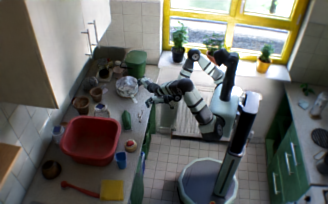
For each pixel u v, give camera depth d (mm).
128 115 1809
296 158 1805
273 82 2224
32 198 1387
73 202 1387
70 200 1395
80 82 2074
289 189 1842
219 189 2046
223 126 1514
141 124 1803
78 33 1206
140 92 2027
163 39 2198
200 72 2271
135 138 1718
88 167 1552
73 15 1124
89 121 1649
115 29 2078
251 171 2575
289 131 2008
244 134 1563
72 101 1881
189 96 1351
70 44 1139
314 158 1555
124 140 1704
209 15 1981
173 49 2134
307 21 1787
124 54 2240
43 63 939
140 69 2035
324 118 1872
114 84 2086
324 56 1949
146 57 2046
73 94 1966
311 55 1966
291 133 1962
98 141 1687
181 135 2876
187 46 2229
